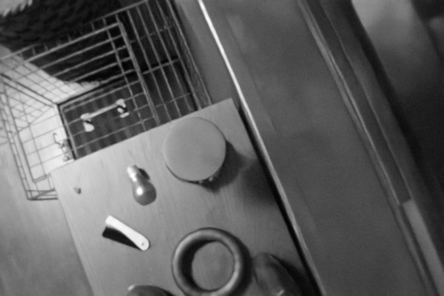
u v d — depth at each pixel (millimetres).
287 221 726
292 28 518
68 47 1144
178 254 644
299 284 663
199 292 639
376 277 474
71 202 679
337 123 501
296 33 517
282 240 673
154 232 673
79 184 684
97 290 659
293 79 508
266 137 497
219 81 900
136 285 639
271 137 497
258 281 555
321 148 496
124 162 690
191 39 1165
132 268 665
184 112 1411
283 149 495
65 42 1109
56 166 1428
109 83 1449
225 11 521
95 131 1399
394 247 480
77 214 676
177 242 671
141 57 1488
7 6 829
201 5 522
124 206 679
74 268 1378
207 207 680
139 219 676
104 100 1415
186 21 1092
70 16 1015
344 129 500
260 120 500
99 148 1391
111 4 1222
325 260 477
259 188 685
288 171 491
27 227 1396
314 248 479
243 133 698
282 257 669
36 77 1475
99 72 1440
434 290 458
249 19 519
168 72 1431
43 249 1386
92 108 1411
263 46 514
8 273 1373
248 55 512
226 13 520
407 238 472
